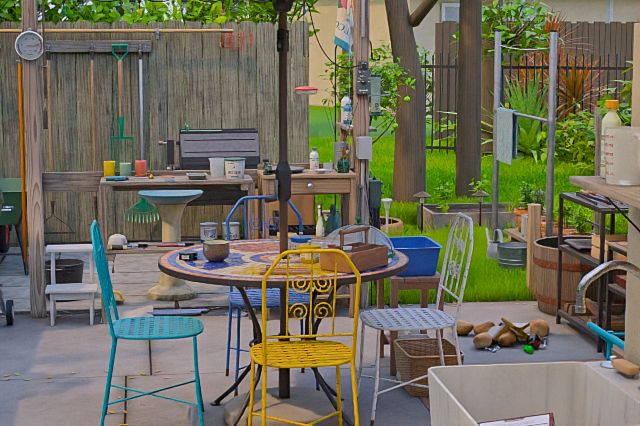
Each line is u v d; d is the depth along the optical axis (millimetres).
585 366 3592
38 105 8044
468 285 8757
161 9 12558
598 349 7310
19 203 9510
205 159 10238
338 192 8073
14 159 10785
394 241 7125
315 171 8223
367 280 5548
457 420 3220
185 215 11030
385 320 6037
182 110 10912
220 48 10901
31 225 8133
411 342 6874
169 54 10838
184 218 11032
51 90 10752
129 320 6033
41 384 6672
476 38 12858
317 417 5843
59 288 7983
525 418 3388
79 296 7978
